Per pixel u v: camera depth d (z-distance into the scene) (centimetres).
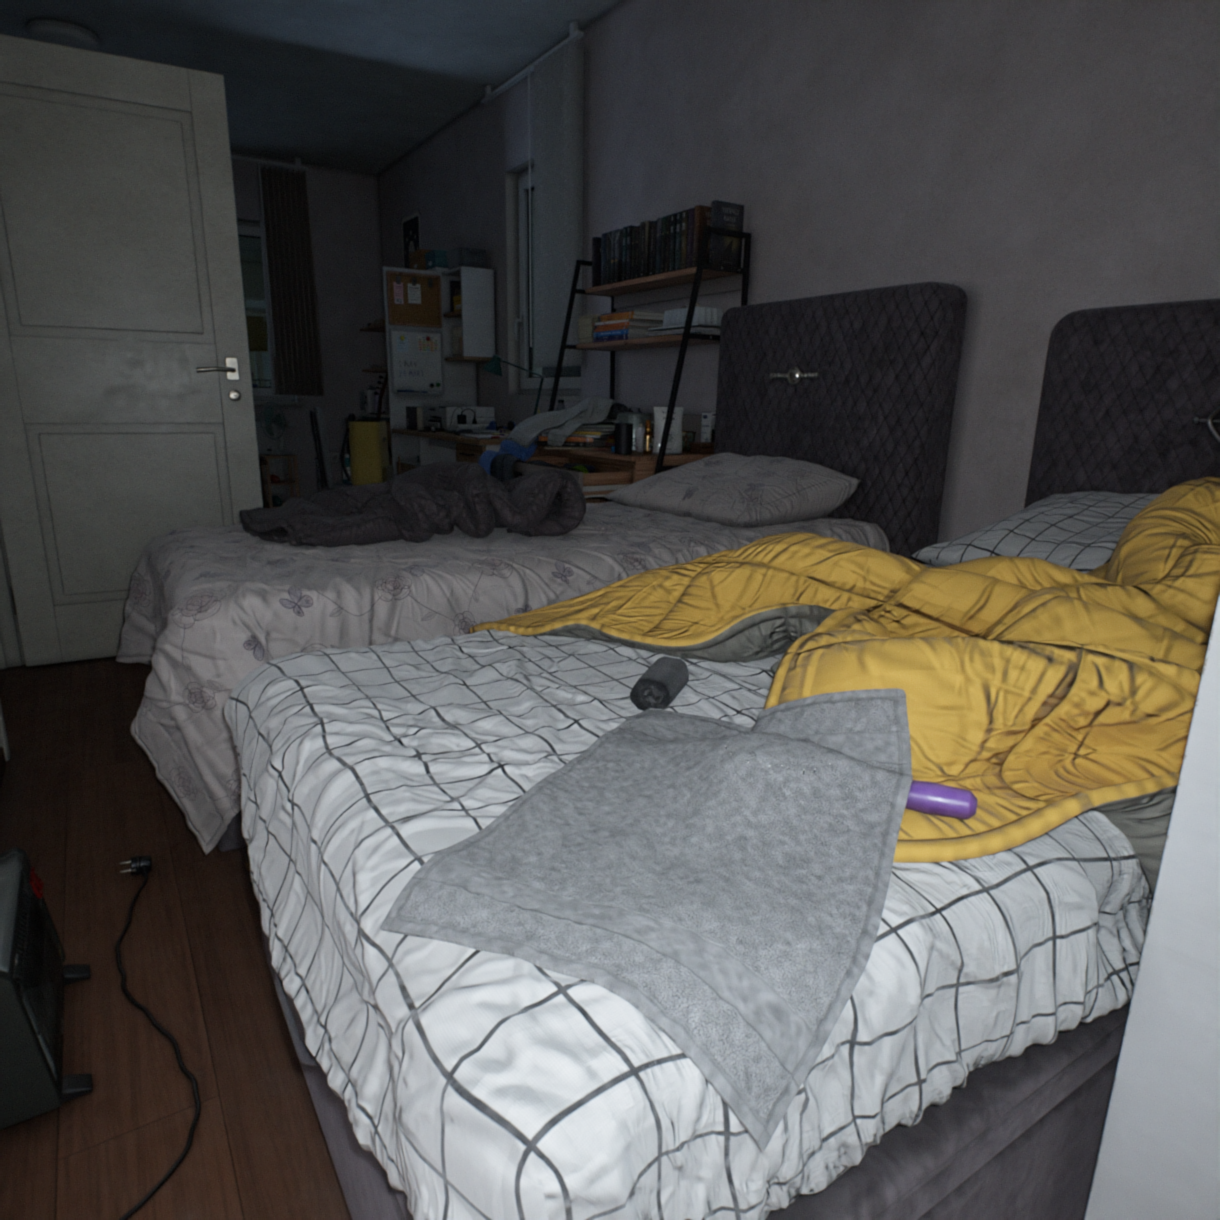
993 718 78.5
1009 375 239.4
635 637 117.4
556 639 129.8
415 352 529.2
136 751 222.2
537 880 62.5
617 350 405.6
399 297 516.0
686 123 345.6
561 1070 46.3
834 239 287.3
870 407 257.4
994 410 244.7
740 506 242.9
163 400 287.4
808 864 66.2
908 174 259.4
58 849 174.4
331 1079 67.3
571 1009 50.1
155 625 225.1
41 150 255.9
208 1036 124.5
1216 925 68.4
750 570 122.6
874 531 248.2
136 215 271.5
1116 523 171.9
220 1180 101.8
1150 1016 73.6
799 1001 54.2
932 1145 67.2
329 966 73.8
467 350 516.2
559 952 53.7
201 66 456.3
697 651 114.4
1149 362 191.1
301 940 79.9
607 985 50.7
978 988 64.9
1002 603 107.9
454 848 66.8
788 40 293.8
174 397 288.8
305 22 399.9
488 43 420.4
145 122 266.9
